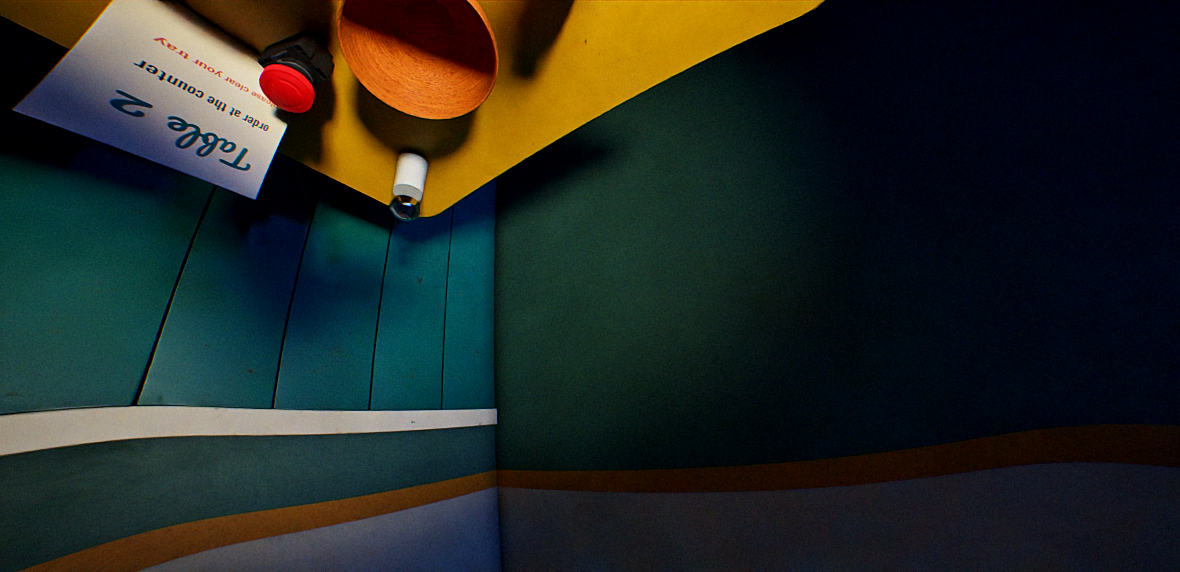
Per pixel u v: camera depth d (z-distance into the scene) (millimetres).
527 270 832
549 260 795
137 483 279
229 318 385
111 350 281
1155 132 289
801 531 405
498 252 920
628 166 724
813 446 423
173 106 176
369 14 196
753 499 449
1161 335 260
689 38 268
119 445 276
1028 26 360
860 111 475
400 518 529
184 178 360
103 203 297
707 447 502
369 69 222
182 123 180
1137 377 261
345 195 581
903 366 385
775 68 575
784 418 452
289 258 474
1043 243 317
